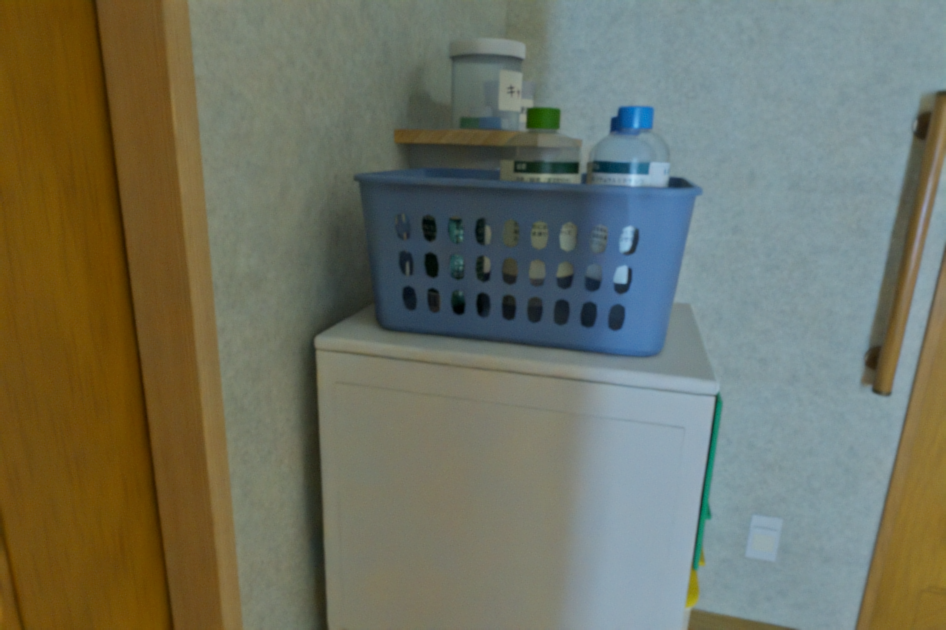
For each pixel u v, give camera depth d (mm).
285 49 548
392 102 791
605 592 574
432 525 606
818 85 1238
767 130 1282
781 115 1268
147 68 406
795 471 1445
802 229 1312
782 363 1391
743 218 1336
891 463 1385
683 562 548
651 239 509
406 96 836
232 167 492
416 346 565
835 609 1505
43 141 385
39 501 406
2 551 386
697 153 1327
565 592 586
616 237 516
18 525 393
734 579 1554
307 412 650
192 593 520
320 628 731
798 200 1300
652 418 521
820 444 1415
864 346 1338
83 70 407
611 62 1326
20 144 371
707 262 1378
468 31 1090
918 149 1222
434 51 927
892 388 1287
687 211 503
